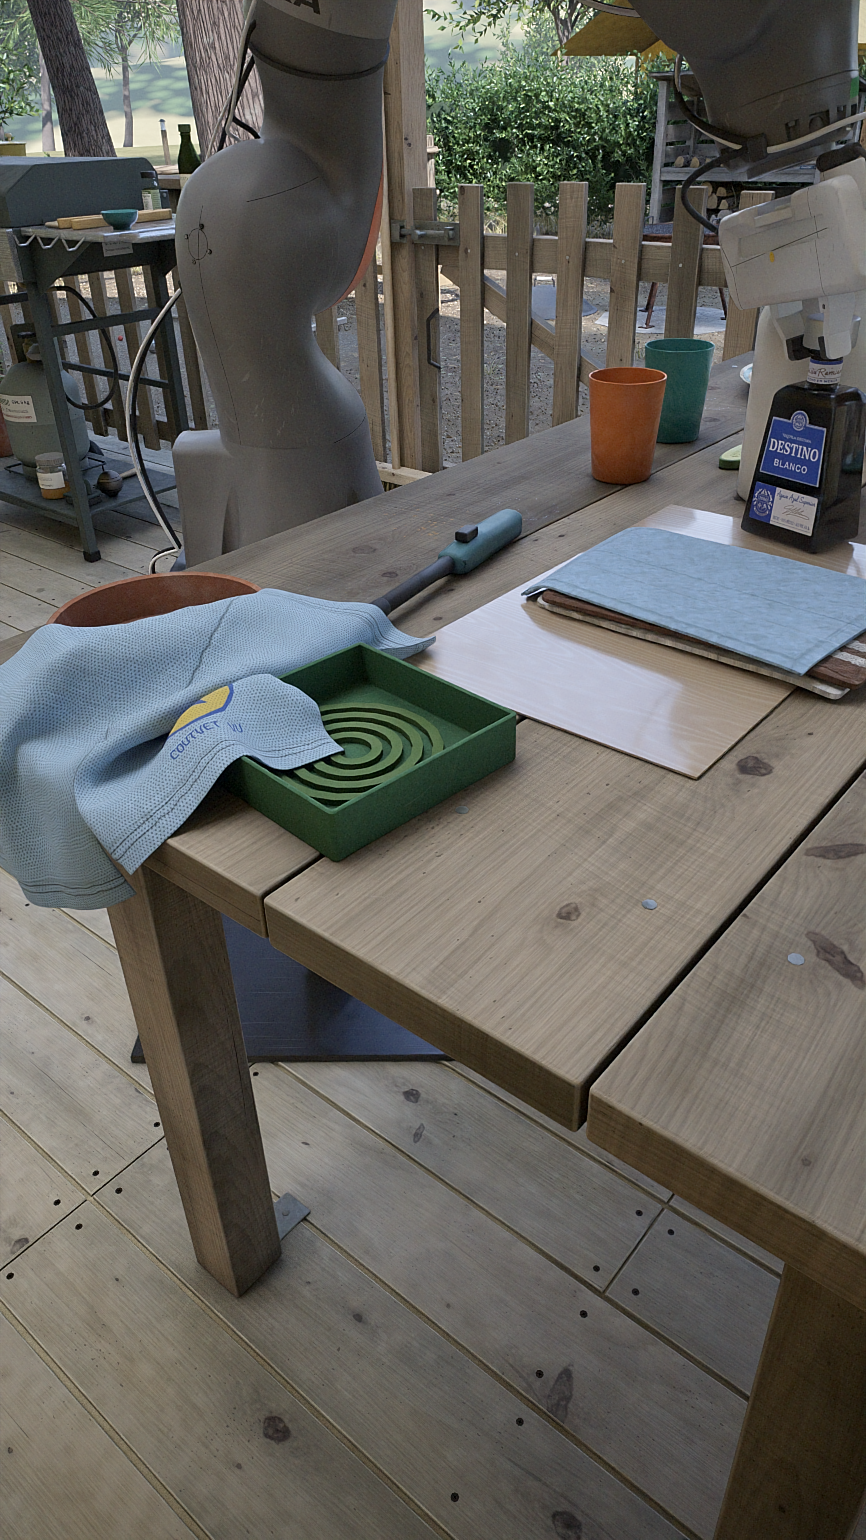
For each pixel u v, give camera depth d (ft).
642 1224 3.860
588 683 2.257
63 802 1.996
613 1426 3.276
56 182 8.334
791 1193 1.207
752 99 2.359
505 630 2.494
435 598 2.688
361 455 3.865
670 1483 3.137
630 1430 3.265
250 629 2.255
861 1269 1.160
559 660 2.353
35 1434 3.299
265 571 2.875
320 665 2.177
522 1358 3.460
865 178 2.243
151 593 2.577
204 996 2.976
